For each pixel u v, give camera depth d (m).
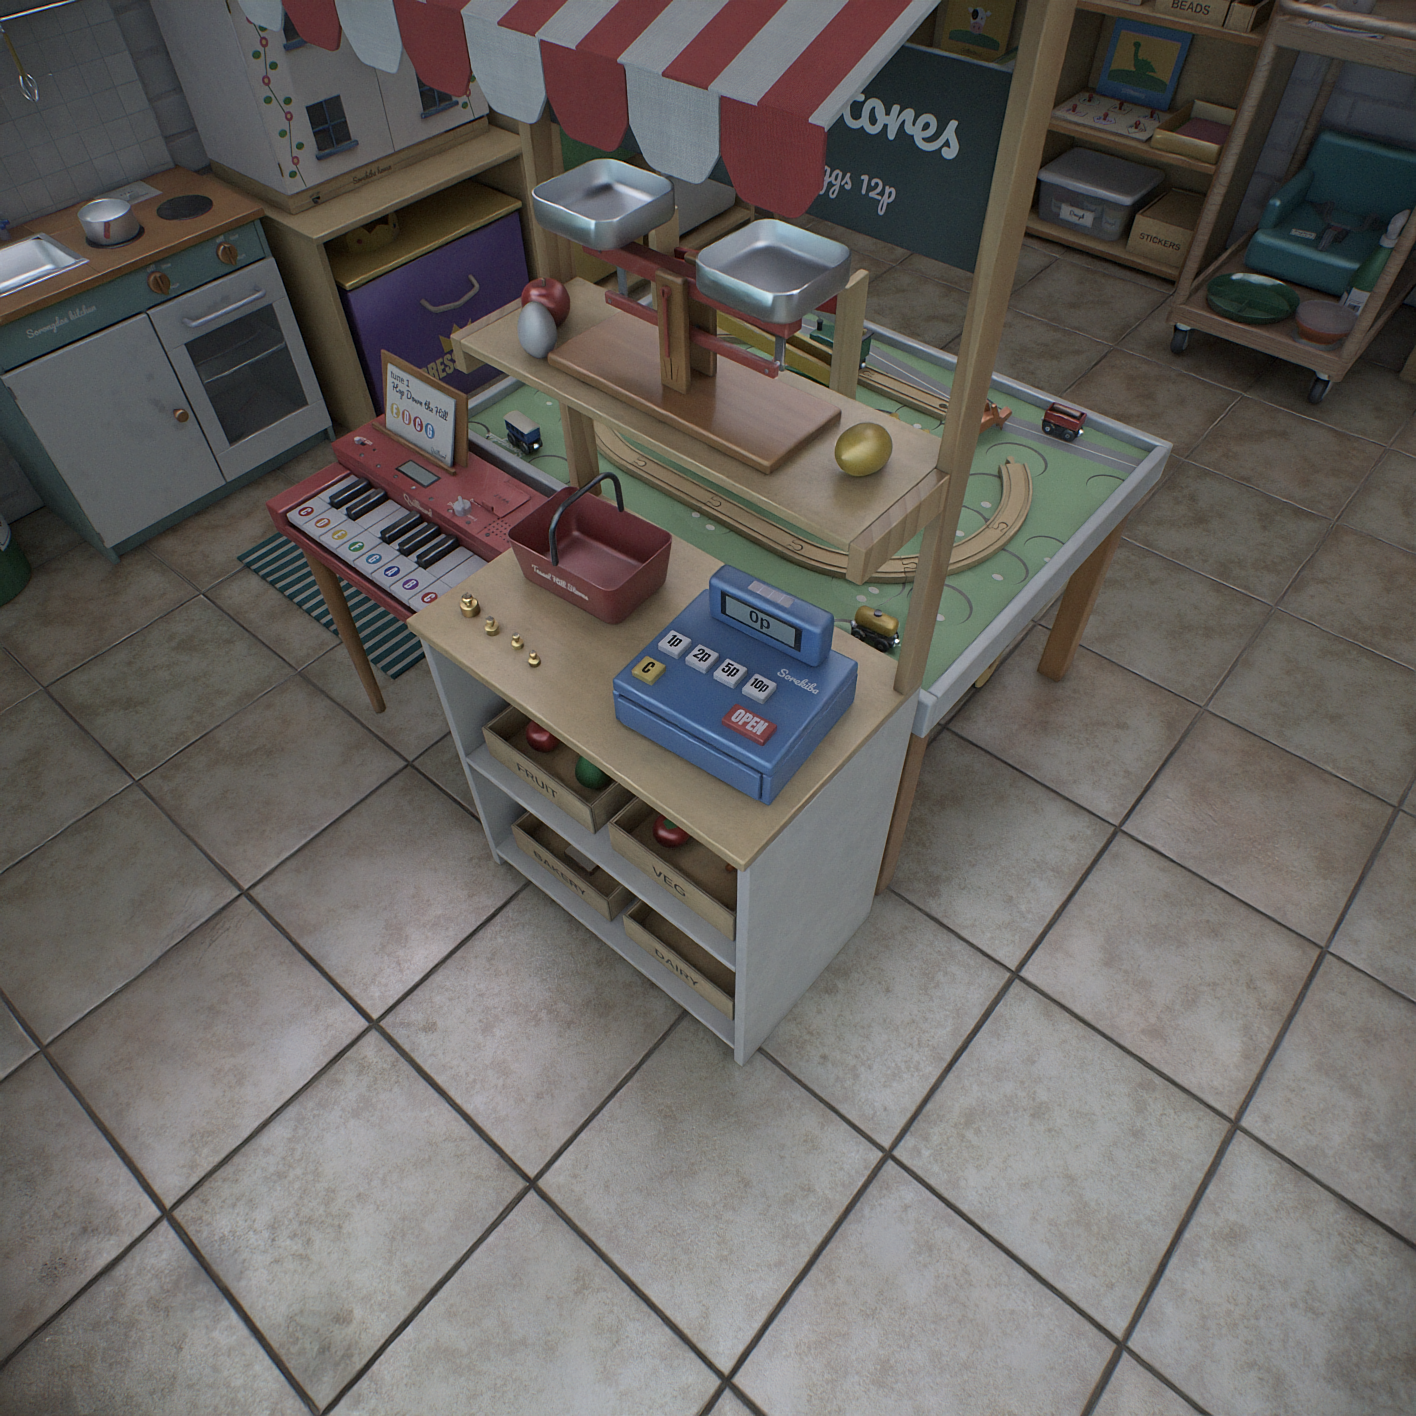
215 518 2.202
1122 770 1.735
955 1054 1.430
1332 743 1.765
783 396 0.942
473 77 2.157
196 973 1.525
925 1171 1.330
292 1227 1.299
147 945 1.555
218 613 2.015
